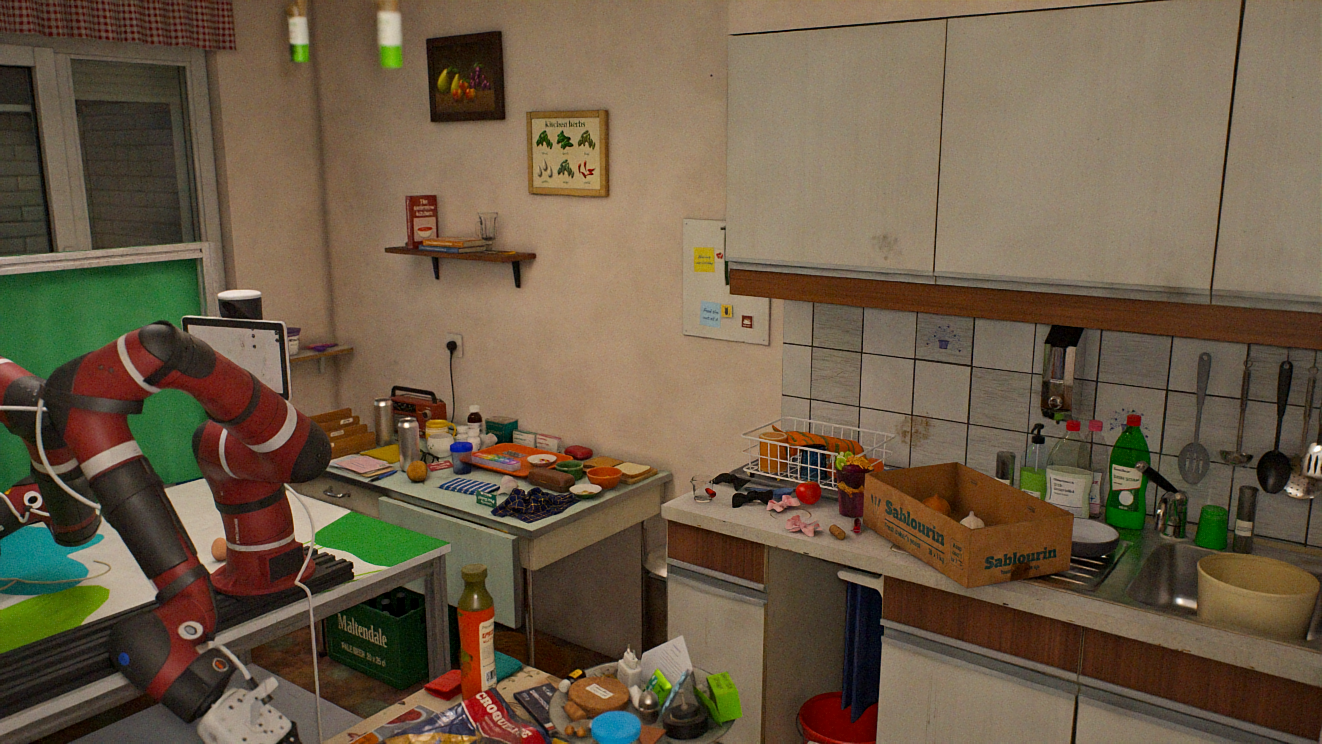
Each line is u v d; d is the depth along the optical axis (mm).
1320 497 2261
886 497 2358
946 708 2251
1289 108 1906
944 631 2222
